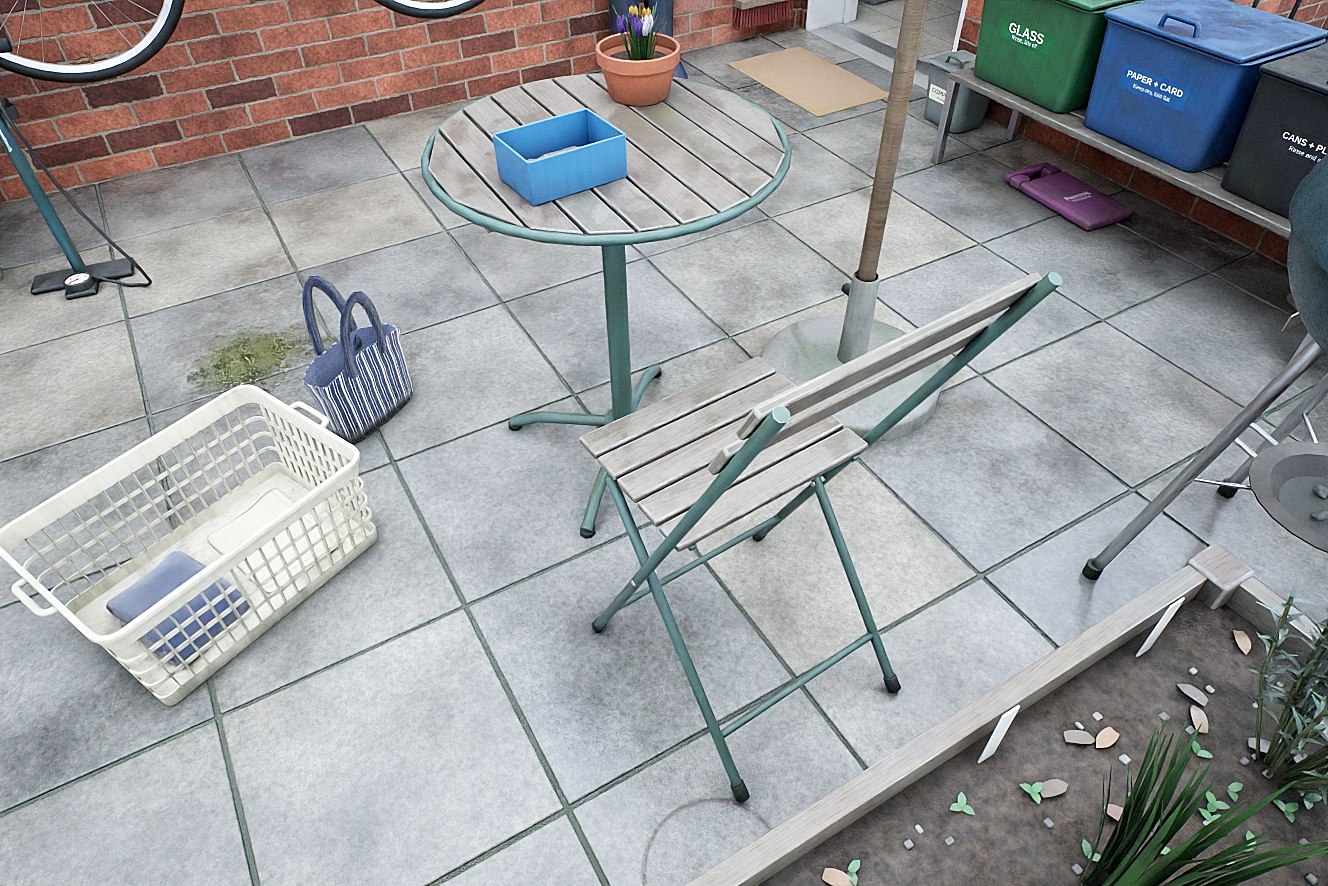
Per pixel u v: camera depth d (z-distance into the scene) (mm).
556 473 1883
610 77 1514
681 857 1302
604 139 1358
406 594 1653
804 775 1393
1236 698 756
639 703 1486
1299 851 662
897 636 1581
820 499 1431
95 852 1311
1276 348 2196
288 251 2550
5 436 1975
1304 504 1452
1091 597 1642
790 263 2491
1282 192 2055
